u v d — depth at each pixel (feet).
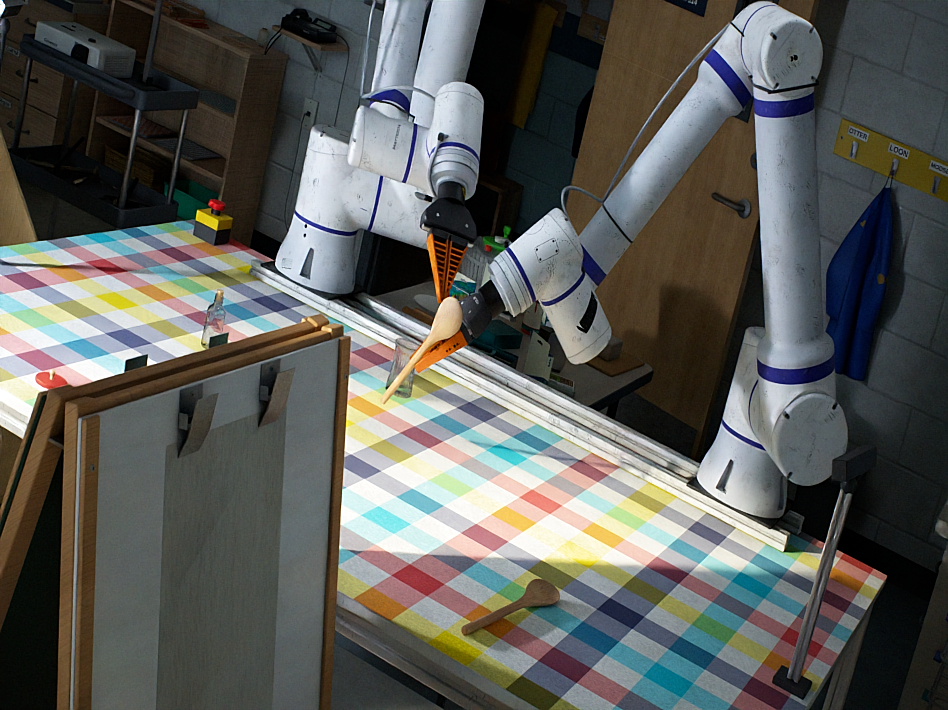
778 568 10.799
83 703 6.236
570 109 30.577
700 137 10.482
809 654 9.669
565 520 10.306
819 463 10.500
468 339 10.022
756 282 22.085
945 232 20.934
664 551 10.392
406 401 11.320
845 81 21.281
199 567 6.958
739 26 10.346
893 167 20.908
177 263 12.405
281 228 25.210
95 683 6.335
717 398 22.495
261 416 7.300
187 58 25.502
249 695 7.500
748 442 11.147
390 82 10.790
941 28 20.680
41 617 6.909
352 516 9.274
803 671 9.415
